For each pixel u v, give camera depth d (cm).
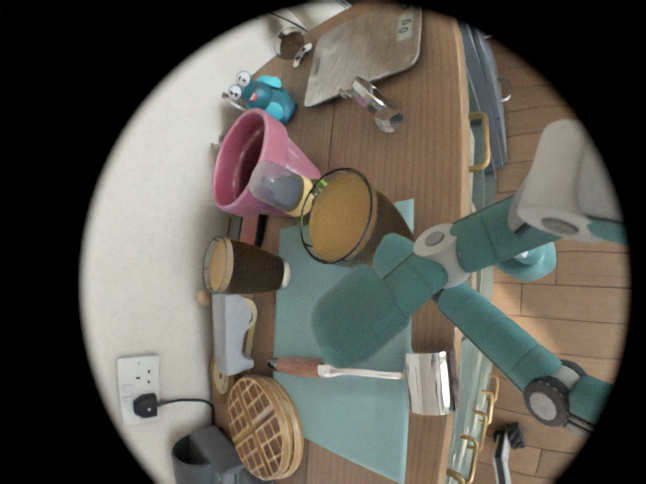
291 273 41.4
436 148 27.8
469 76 52.6
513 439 83.5
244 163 37.1
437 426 25.5
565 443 78.6
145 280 46.1
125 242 42.5
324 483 34.1
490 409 66.1
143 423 44.8
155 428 46.9
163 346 49.2
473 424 60.2
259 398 38.3
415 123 29.6
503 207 5.6
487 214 5.8
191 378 54.3
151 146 44.4
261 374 44.6
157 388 47.1
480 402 68.4
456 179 26.2
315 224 23.1
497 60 101.5
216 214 58.1
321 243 22.5
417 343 27.6
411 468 26.7
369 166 33.3
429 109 28.5
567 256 85.3
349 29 35.6
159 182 46.9
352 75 34.2
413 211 29.0
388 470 28.3
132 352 44.0
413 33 28.3
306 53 44.7
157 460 46.2
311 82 39.9
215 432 50.1
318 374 32.2
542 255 8.5
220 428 52.8
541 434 84.9
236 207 30.1
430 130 28.3
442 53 27.7
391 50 30.3
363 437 30.8
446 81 27.3
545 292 89.3
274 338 42.9
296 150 32.6
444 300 8.8
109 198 39.0
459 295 8.5
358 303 6.3
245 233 48.8
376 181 32.5
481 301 8.1
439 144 27.6
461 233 6.0
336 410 33.7
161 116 44.9
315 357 36.7
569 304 84.0
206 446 44.9
